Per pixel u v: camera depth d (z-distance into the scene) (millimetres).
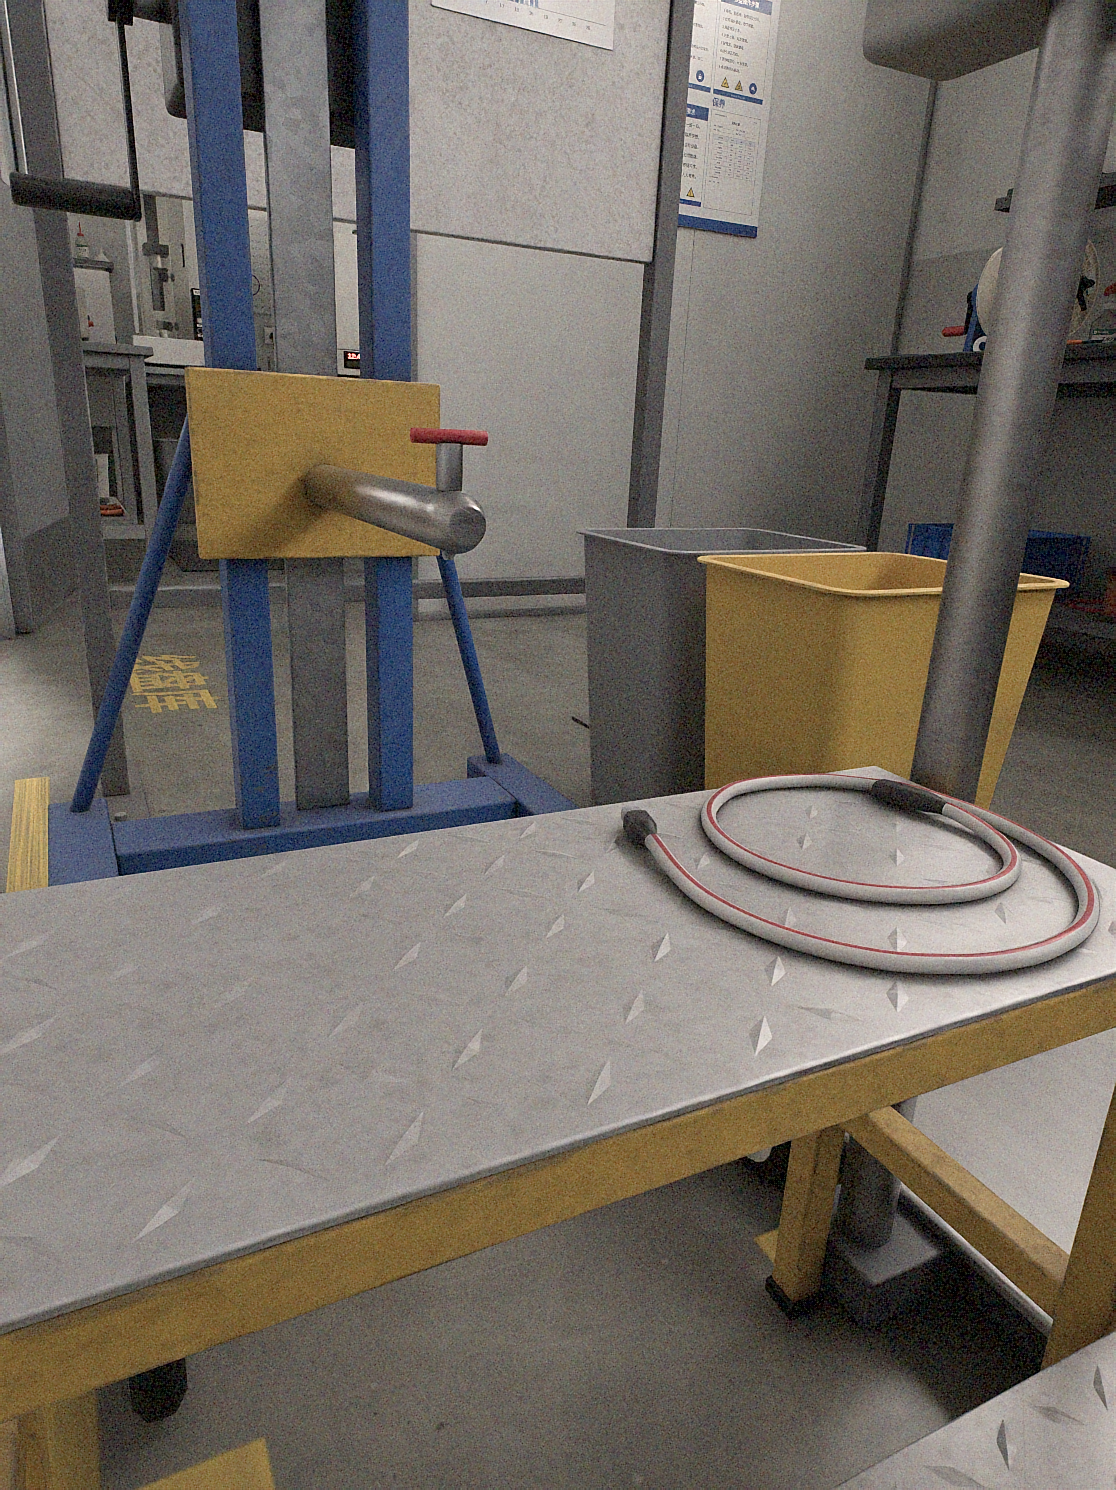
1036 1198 701
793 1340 663
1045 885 431
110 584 3399
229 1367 627
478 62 1439
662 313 1681
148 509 3636
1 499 2481
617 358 3053
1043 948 361
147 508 3633
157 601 1463
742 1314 681
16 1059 286
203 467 891
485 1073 288
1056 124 456
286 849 1043
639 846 452
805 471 3511
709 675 1240
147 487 3612
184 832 1021
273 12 855
